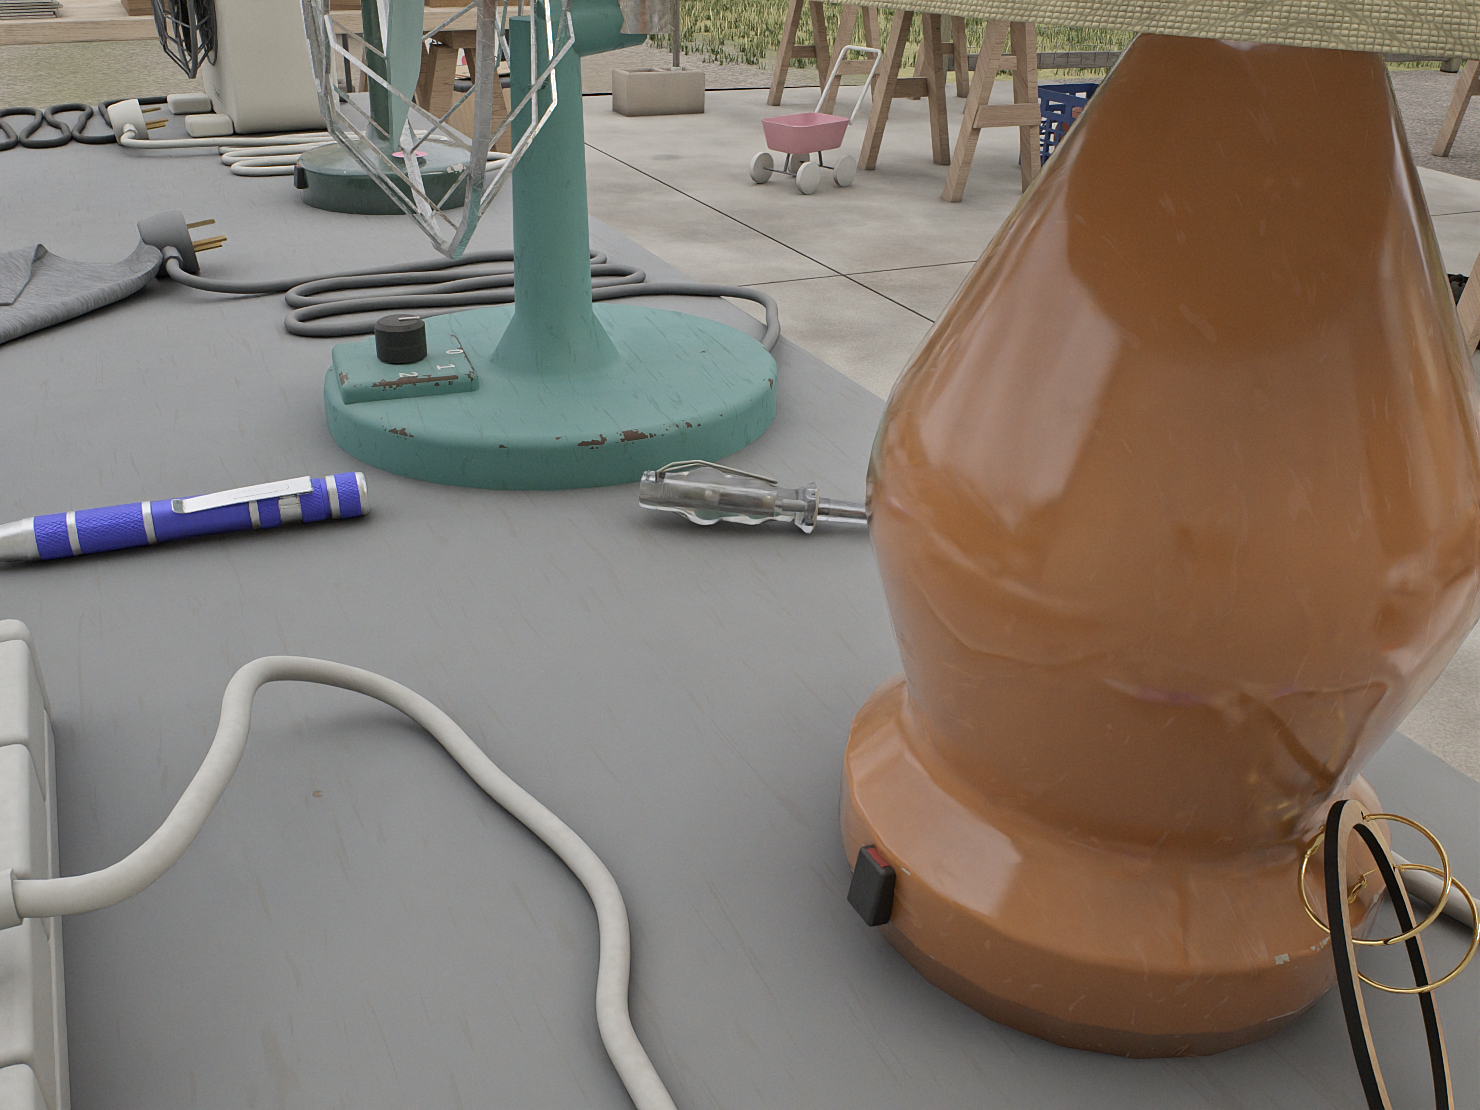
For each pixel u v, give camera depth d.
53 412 0.581
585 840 0.335
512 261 0.825
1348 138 0.219
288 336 0.683
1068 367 0.231
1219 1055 0.278
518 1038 0.277
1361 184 0.220
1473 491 0.231
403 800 0.347
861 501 0.522
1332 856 0.230
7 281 0.737
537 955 0.299
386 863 0.325
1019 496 0.234
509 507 0.508
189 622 0.424
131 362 0.642
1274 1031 0.280
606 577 0.460
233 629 0.421
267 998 0.284
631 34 0.531
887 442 0.270
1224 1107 0.266
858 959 0.301
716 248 3.829
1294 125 0.218
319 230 0.883
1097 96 0.243
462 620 0.431
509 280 0.773
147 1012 0.279
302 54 1.167
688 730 0.379
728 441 0.556
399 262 0.816
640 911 0.313
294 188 0.997
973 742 0.270
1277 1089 0.270
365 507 0.490
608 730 0.378
